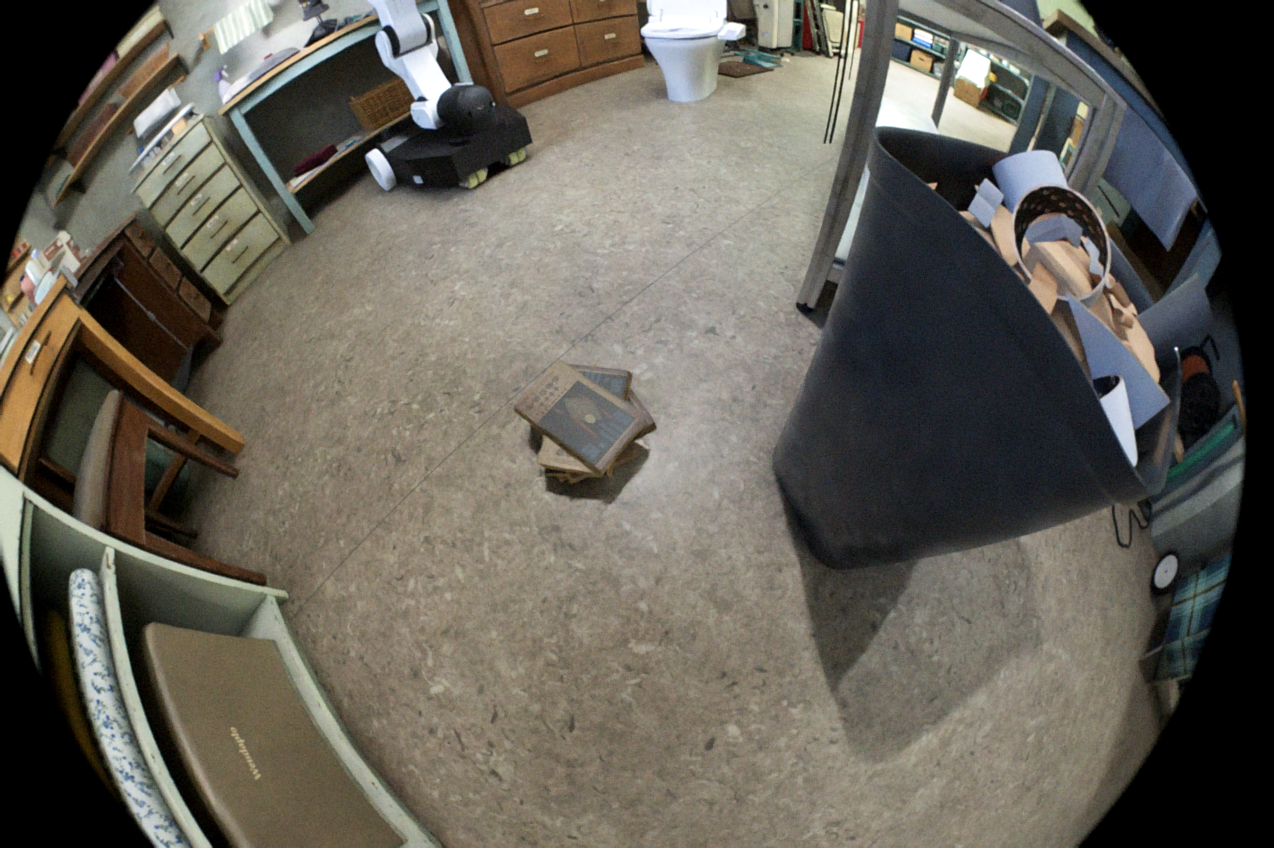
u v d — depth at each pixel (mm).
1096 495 81
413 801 373
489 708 460
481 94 841
